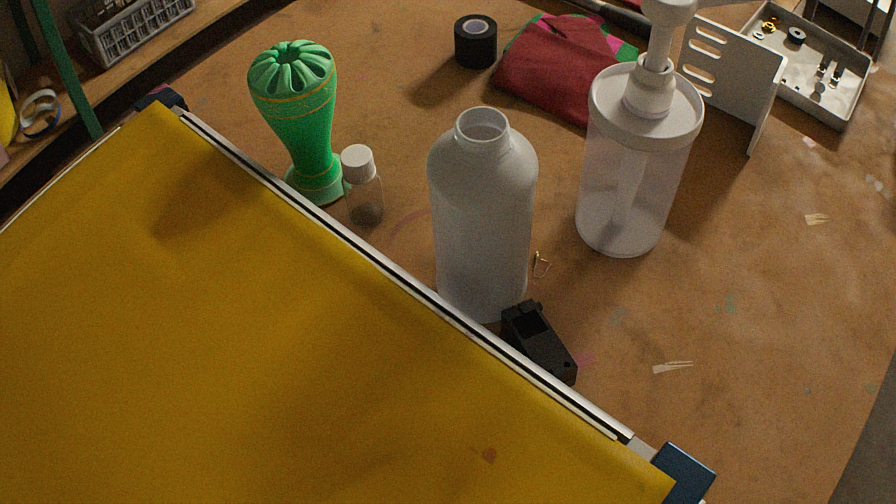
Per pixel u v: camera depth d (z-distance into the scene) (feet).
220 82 2.871
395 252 2.286
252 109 2.747
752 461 1.794
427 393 1.633
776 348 2.009
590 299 2.151
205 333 1.762
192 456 1.557
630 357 2.023
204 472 1.531
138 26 6.526
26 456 1.524
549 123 2.627
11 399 1.630
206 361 1.714
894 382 4.770
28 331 1.772
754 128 2.597
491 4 3.129
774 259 2.213
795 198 2.372
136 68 6.495
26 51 6.702
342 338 1.732
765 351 2.006
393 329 1.737
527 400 1.605
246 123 2.698
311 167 2.334
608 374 1.994
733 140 2.556
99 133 6.337
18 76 6.951
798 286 2.142
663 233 2.295
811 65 2.844
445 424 1.585
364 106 2.722
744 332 2.052
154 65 7.555
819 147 2.532
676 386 1.957
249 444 1.575
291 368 1.692
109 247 1.947
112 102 7.200
